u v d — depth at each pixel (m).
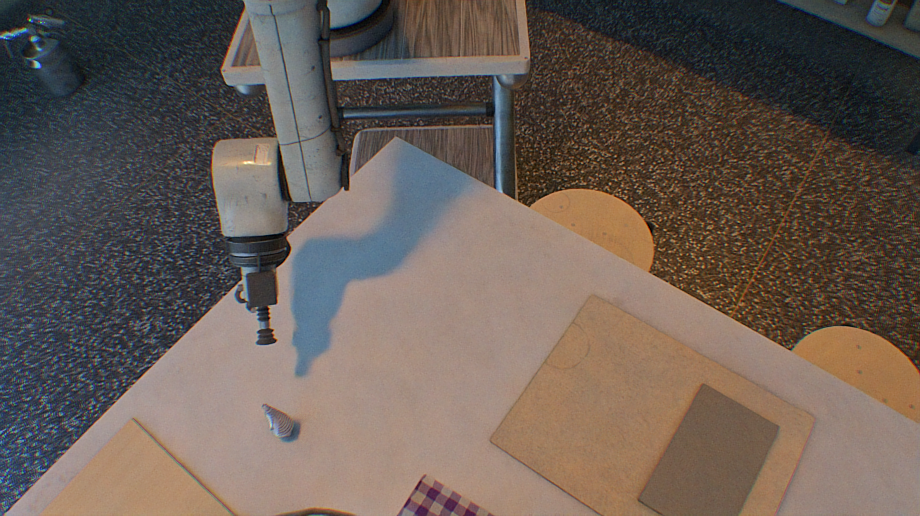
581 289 0.898
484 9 0.968
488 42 0.920
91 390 1.669
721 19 2.502
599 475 0.742
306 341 0.867
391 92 2.308
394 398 0.815
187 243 1.949
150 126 2.269
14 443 1.582
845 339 1.176
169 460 0.771
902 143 2.082
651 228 1.393
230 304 0.906
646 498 0.716
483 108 1.441
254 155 0.649
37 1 2.852
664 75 2.310
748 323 1.713
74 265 1.918
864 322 1.696
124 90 2.400
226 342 0.870
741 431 0.755
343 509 0.736
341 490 0.749
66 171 2.160
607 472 0.744
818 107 2.193
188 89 2.378
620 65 2.349
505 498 0.737
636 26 2.485
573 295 0.893
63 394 1.664
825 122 2.148
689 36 2.441
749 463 0.732
